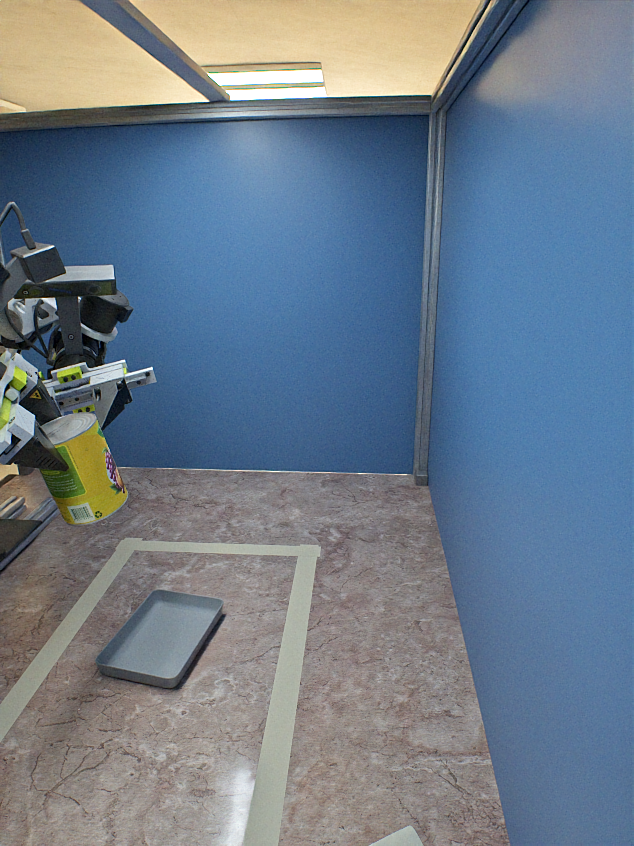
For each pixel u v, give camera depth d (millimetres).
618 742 316
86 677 741
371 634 817
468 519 792
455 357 929
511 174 581
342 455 1333
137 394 1327
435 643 796
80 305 774
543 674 453
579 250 394
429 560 995
